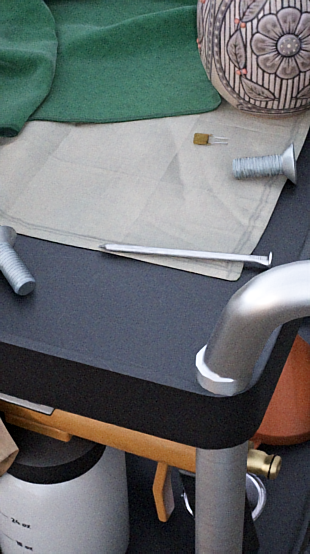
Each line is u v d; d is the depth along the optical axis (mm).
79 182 612
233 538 537
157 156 627
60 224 585
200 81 684
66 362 484
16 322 531
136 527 854
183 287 545
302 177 609
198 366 464
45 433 735
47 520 745
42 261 564
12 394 516
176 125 650
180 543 841
